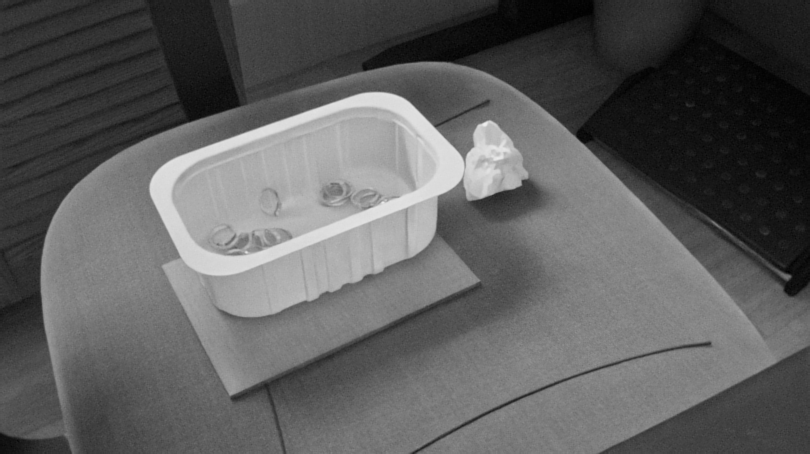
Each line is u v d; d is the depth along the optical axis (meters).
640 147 1.290
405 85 0.716
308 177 0.615
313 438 0.482
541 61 1.569
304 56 1.556
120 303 0.559
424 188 0.530
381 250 0.549
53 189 0.941
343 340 0.526
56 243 0.607
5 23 0.782
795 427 0.261
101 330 0.544
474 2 1.691
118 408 0.501
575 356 0.517
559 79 1.526
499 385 0.504
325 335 0.529
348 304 0.547
